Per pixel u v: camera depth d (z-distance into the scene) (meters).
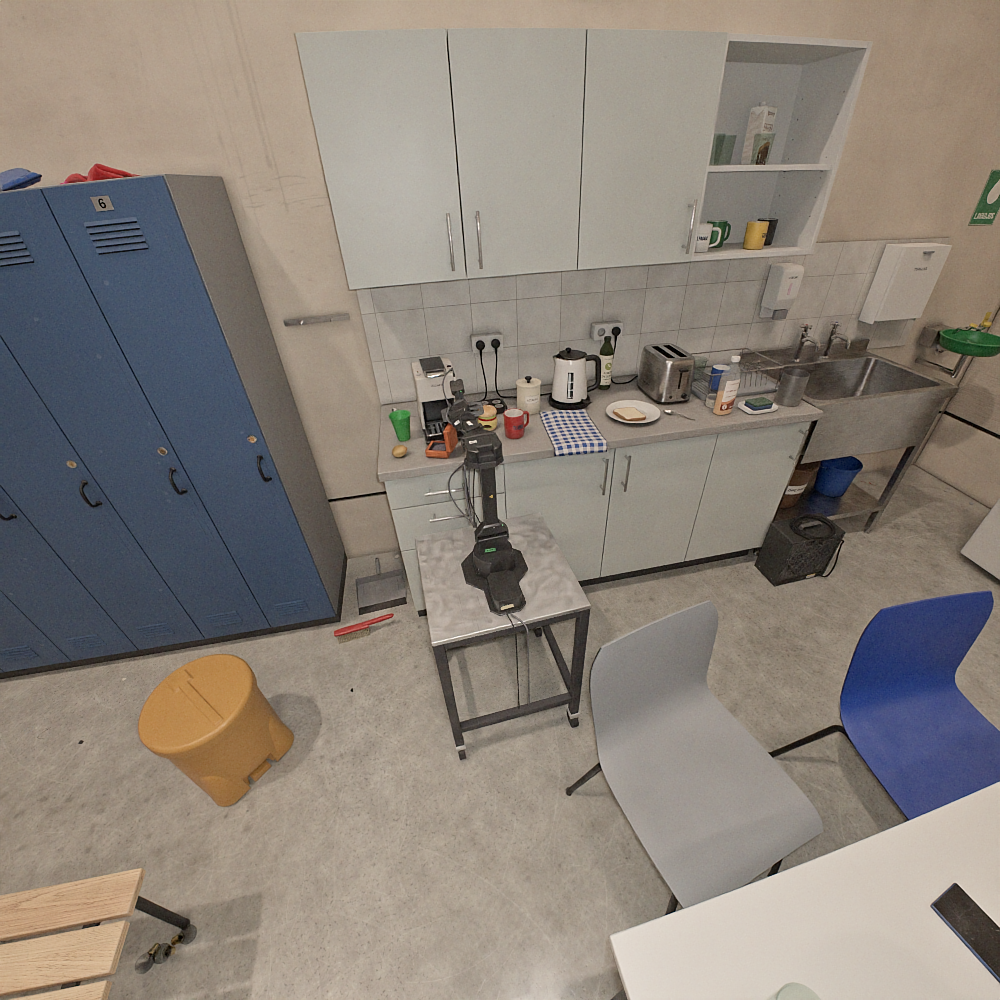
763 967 0.655
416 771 1.609
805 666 1.870
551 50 1.218
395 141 1.272
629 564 2.168
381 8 1.320
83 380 1.316
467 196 1.388
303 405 1.995
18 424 1.346
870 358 2.316
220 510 1.664
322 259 1.686
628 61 1.264
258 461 1.554
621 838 1.412
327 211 1.601
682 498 1.981
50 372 1.284
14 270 1.127
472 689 1.865
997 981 0.614
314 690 1.888
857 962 0.649
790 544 2.078
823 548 2.142
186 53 1.288
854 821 1.405
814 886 0.731
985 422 2.596
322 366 1.915
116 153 1.385
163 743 1.323
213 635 2.022
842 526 2.580
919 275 2.084
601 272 1.908
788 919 0.699
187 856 1.409
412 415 1.950
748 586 2.247
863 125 1.764
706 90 1.339
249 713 1.476
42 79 1.248
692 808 1.093
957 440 2.766
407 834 1.448
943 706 1.254
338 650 2.049
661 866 0.993
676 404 1.924
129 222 1.125
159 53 1.275
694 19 1.474
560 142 1.351
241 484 1.621
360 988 1.151
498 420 1.871
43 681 1.959
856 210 1.965
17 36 1.183
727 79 1.578
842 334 2.195
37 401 1.321
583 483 1.821
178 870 1.377
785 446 1.925
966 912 0.677
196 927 1.261
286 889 1.335
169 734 1.346
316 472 2.158
